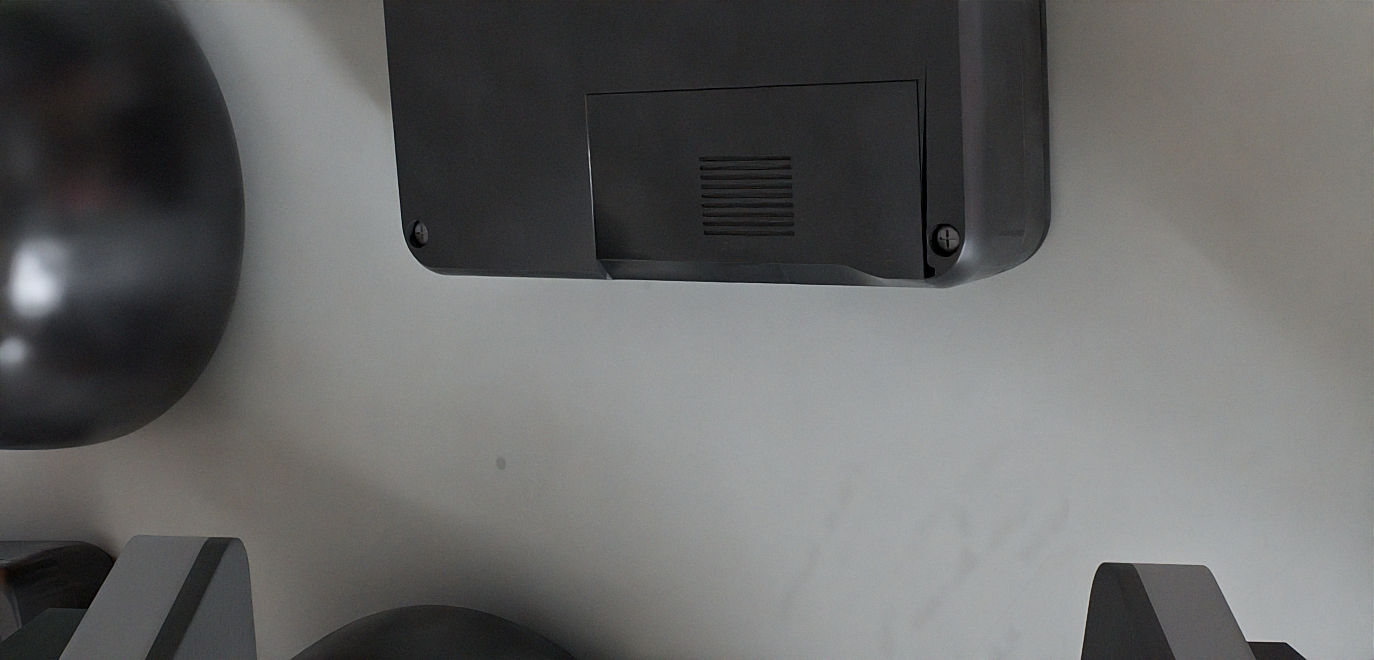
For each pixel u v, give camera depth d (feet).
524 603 1.167
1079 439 0.936
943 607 0.997
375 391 1.208
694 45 0.904
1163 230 0.893
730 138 0.902
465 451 1.173
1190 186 0.882
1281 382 0.874
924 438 0.986
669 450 1.082
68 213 1.105
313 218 1.213
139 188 1.134
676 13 0.907
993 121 0.843
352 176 1.187
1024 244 0.883
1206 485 0.903
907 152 0.850
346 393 1.224
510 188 0.984
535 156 0.971
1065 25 0.903
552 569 1.149
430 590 1.211
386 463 1.214
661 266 0.943
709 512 1.074
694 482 1.076
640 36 0.921
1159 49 0.879
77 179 1.107
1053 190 0.921
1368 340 0.848
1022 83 0.866
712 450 1.065
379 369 1.203
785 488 1.041
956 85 0.830
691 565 1.088
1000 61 0.846
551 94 0.959
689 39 0.905
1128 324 0.911
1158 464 0.915
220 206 1.181
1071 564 0.951
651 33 0.917
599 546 1.125
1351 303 0.849
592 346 1.101
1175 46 0.875
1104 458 0.930
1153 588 0.368
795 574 1.048
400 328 1.186
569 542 1.137
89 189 1.112
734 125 0.900
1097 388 0.926
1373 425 0.853
